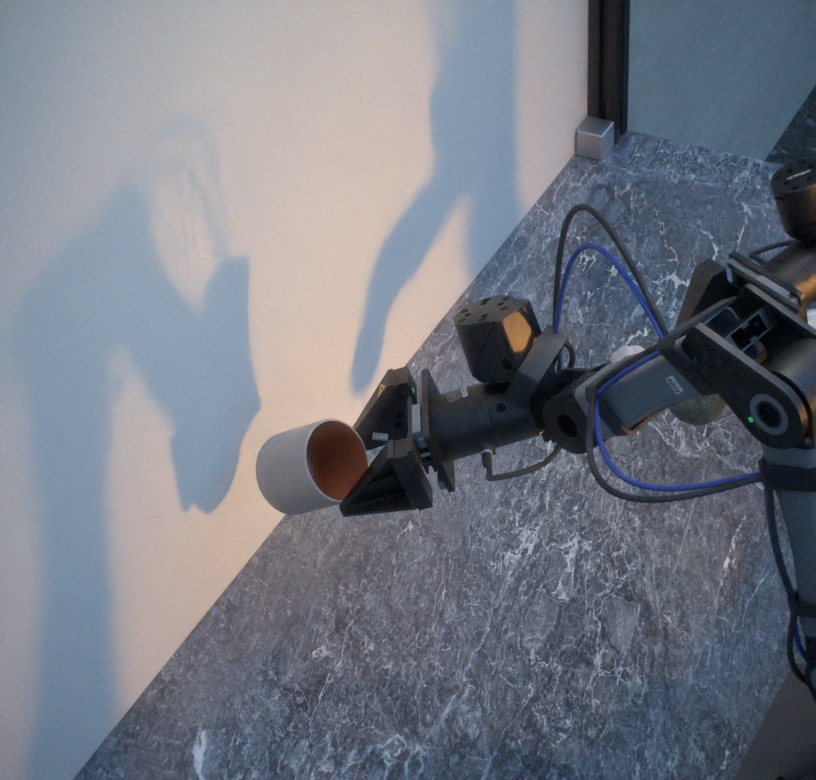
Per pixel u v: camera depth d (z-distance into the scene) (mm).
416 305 2584
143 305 2025
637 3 3481
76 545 2024
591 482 2428
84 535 2032
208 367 2166
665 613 2270
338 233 2352
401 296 2539
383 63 2348
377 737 2154
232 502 2284
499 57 2624
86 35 1835
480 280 2721
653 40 3593
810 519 1908
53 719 2064
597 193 2857
